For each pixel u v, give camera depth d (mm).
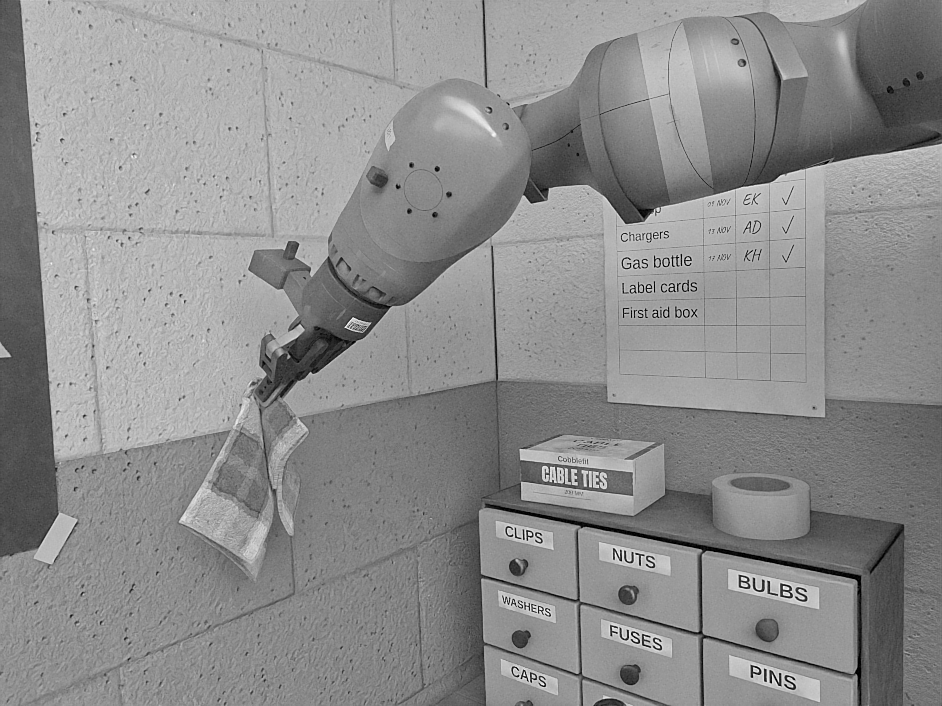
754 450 985
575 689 931
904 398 870
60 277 719
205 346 837
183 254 814
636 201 594
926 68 483
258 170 885
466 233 624
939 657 870
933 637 872
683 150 546
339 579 997
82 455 740
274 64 899
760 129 540
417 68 1087
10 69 681
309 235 947
